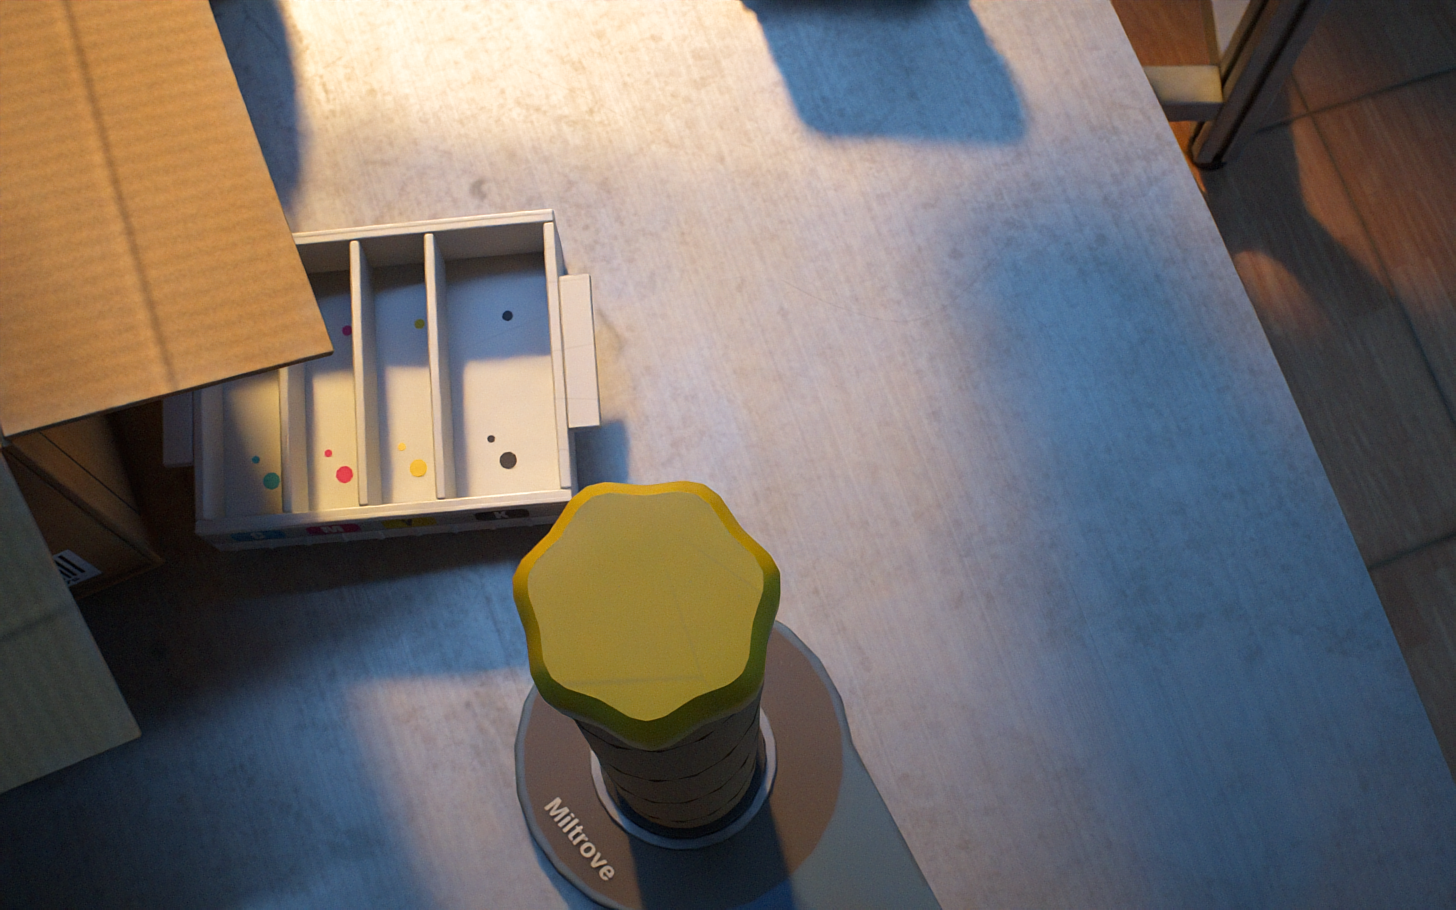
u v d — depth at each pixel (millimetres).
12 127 599
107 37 622
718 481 738
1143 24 1724
